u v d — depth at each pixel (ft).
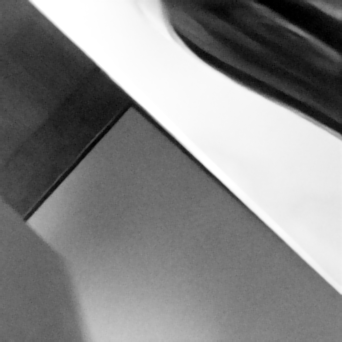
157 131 5.102
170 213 4.854
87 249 4.997
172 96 1.318
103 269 4.901
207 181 4.830
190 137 1.390
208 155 1.439
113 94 5.327
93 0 1.140
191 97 1.343
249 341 4.377
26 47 5.105
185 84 1.320
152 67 1.263
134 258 4.842
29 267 0.280
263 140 1.502
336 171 1.684
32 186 5.324
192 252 4.703
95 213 5.068
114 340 4.702
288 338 4.298
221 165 1.472
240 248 4.591
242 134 1.461
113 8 1.165
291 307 4.351
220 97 1.381
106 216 5.028
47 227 5.176
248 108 1.434
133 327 4.683
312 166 1.628
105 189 5.102
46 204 5.244
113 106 5.292
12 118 5.321
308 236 1.750
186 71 1.307
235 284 4.526
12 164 5.458
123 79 1.248
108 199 5.066
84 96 5.419
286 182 1.607
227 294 4.524
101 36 1.179
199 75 1.327
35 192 5.297
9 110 5.276
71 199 5.179
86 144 5.270
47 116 5.471
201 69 1.323
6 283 0.259
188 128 1.376
